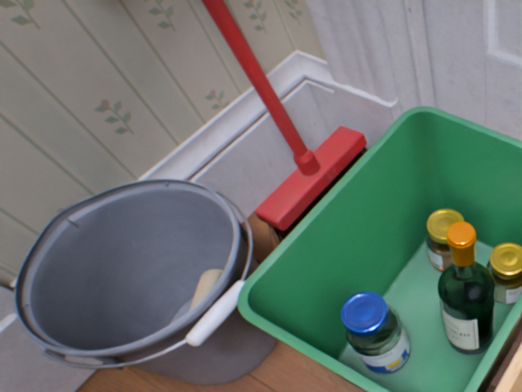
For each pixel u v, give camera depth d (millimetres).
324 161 816
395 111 819
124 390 721
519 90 780
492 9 693
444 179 767
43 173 583
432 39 786
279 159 898
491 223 794
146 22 613
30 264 571
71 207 606
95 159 629
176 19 644
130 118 646
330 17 715
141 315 718
